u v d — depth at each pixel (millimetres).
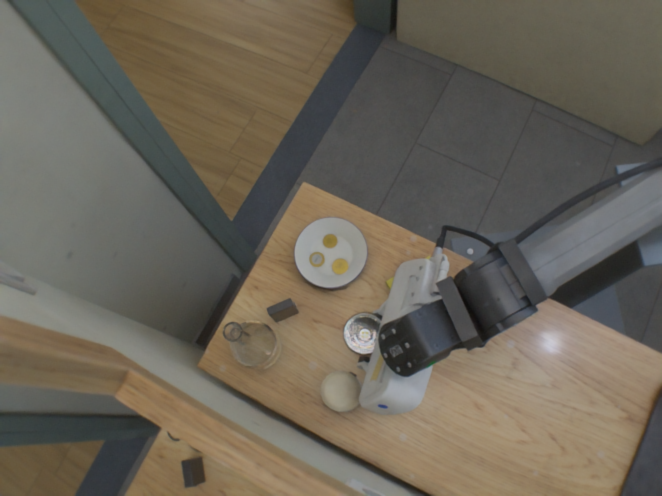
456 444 722
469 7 1530
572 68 1539
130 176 903
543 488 697
